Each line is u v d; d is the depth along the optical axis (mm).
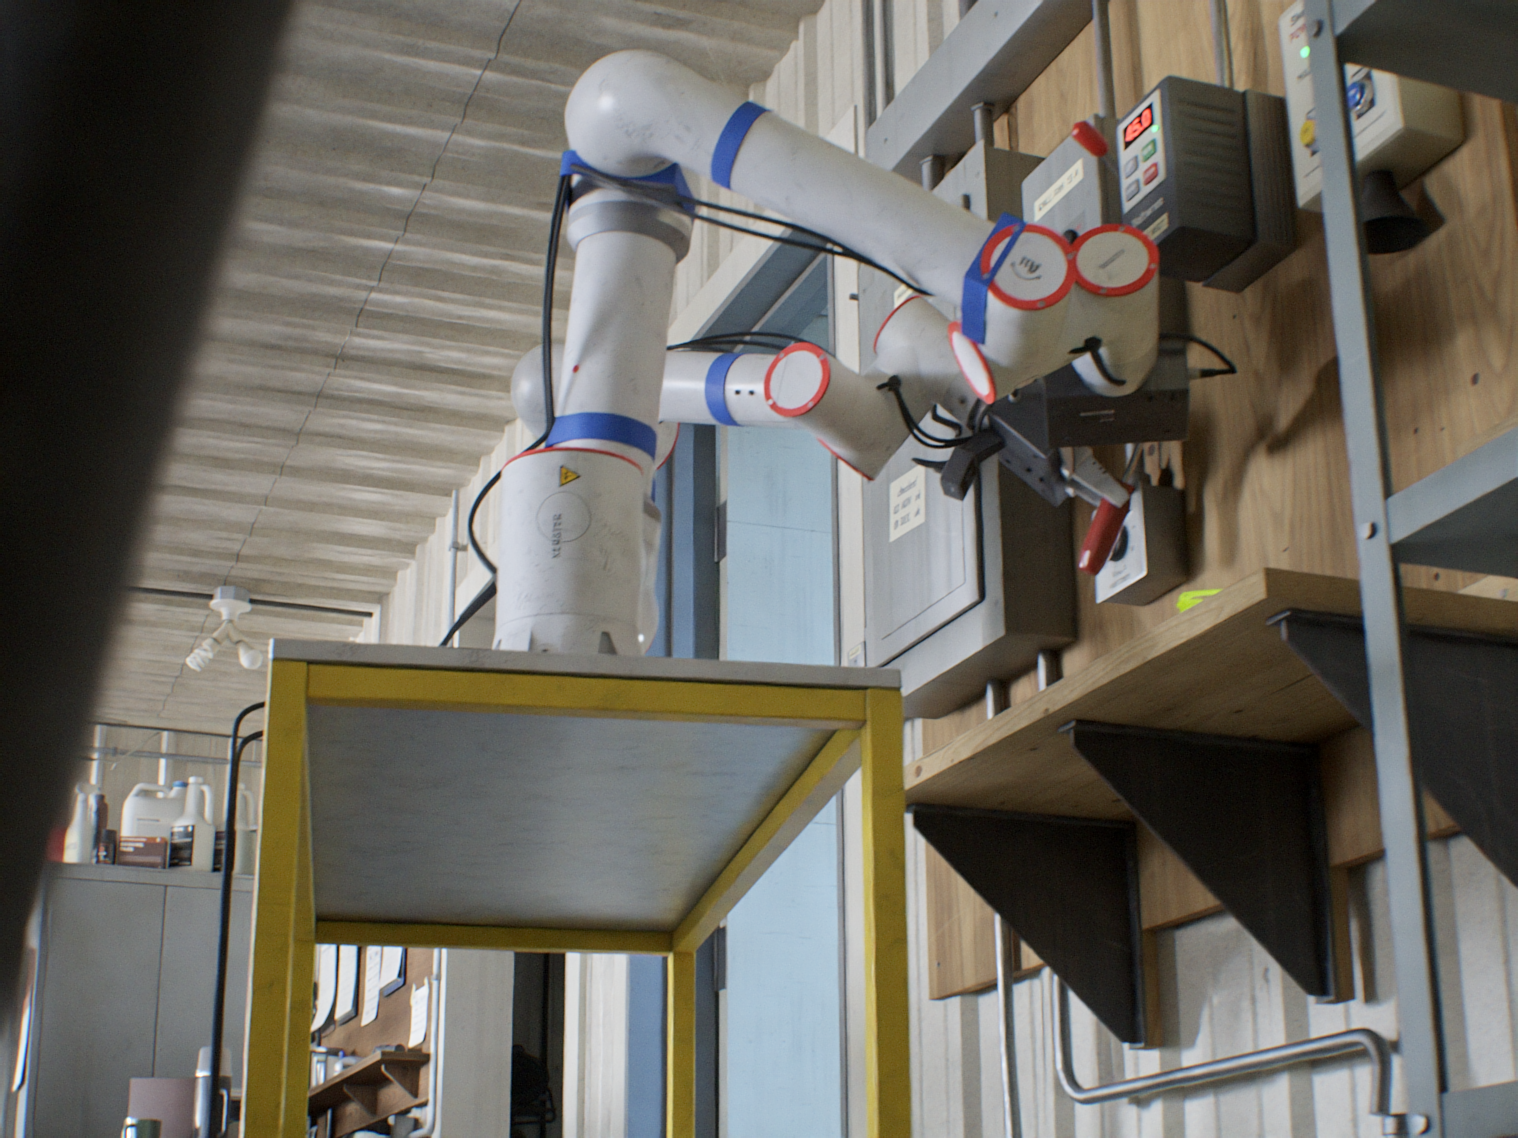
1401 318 2039
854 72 3513
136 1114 5303
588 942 2571
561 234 4438
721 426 4344
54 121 149
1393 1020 1987
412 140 4092
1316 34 1512
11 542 142
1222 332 2330
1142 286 1969
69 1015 6970
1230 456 2289
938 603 2659
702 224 4146
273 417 5299
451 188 4263
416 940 2539
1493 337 1911
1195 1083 2282
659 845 2162
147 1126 5014
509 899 2417
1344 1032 1966
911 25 3306
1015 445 2327
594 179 2052
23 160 148
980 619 2572
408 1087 5326
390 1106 5597
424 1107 5415
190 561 6251
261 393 5151
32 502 143
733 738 1790
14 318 144
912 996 2926
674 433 2706
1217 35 2330
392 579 6351
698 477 4307
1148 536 2335
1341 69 1529
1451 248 1980
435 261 4548
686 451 4300
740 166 1935
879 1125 1553
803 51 3688
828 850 4104
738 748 1819
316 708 1707
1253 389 2262
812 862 4086
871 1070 1574
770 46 3799
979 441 2355
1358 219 1492
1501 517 1335
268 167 4177
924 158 3000
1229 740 2053
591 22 3730
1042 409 2293
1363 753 2020
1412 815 1325
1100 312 1985
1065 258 1875
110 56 150
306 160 4119
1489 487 1296
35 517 143
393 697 1594
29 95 149
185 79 153
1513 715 1768
